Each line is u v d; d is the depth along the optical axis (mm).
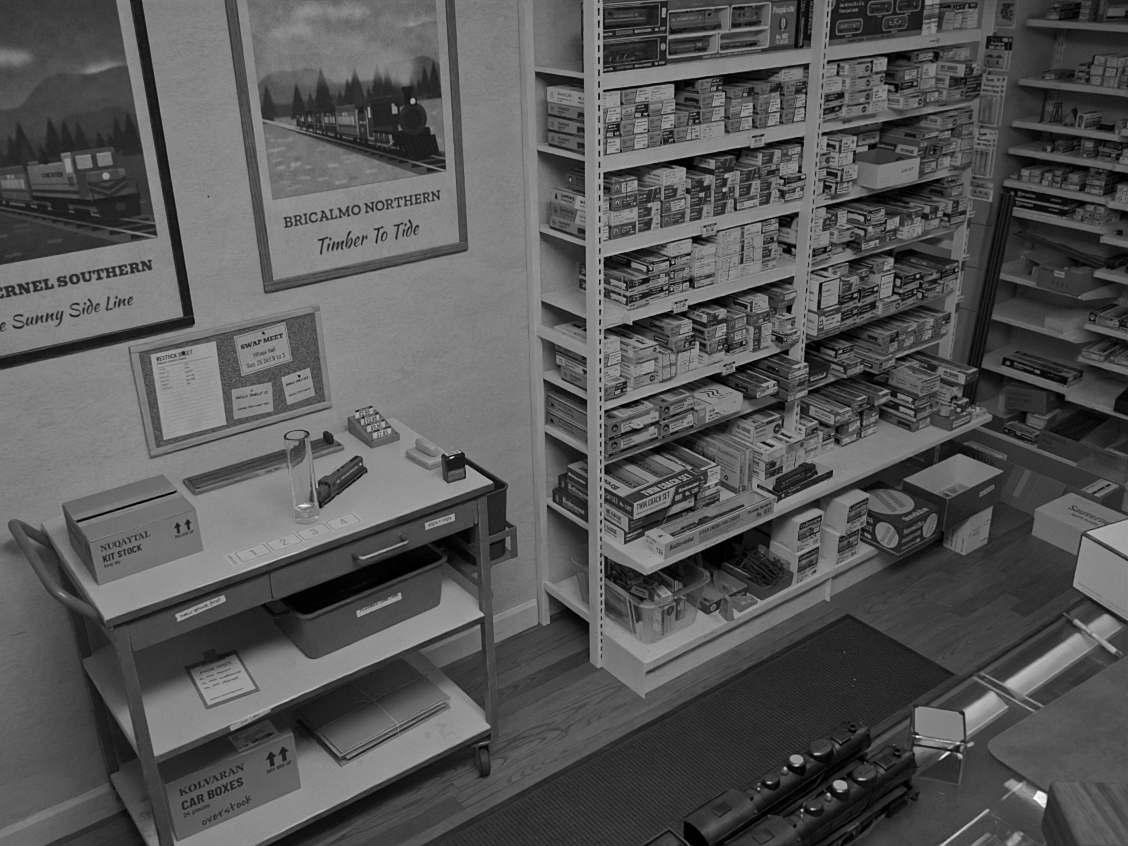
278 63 2460
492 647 2774
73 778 2731
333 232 2674
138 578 2226
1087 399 4237
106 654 2599
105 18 2219
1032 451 4336
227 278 2556
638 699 3195
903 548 3622
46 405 2400
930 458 4132
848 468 3525
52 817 2717
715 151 2983
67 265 2328
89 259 2351
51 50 2179
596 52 2599
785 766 1458
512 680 3285
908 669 3293
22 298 2295
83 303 2372
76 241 2323
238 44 2384
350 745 2746
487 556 2663
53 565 2525
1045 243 4343
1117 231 4053
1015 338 4721
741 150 3161
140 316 2456
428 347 2957
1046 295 4568
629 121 2780
